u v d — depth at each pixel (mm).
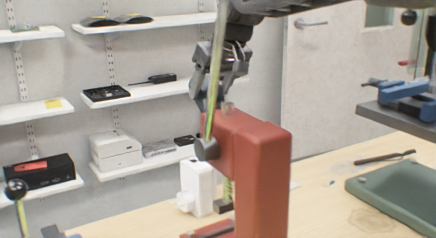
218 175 2493
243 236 583
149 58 2080
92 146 1978
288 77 2269
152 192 2302
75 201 2097
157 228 767
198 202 783
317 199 851
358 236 738
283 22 2417
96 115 2028
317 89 2375
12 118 1653
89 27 1742
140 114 2139
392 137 1131
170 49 2121
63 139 1982
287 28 2188
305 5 671
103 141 1930
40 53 1829
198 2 2114
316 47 2288
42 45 1824
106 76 1999
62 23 1839
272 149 527
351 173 949
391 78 2590
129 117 2114
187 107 2262
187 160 802
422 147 1071
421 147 1071
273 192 549
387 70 2557
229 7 790
